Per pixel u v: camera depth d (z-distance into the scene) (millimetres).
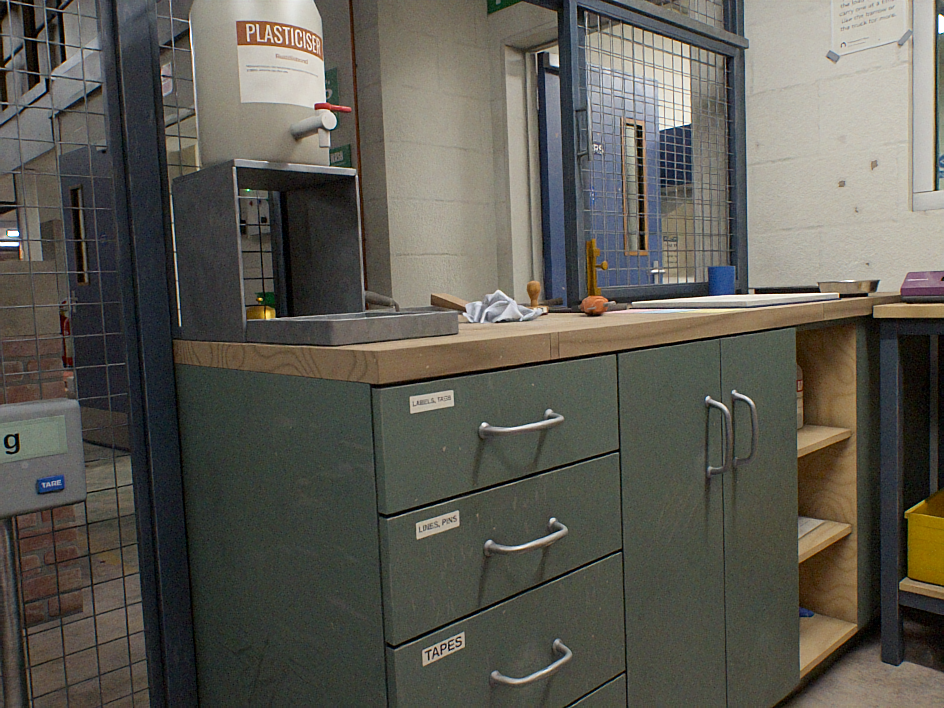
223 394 1210
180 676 1350
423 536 964
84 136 5617
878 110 2326
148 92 1286
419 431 956
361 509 959
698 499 1398
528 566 1097
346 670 1016
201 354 1256
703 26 2347
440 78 3281
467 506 1014
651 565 1303
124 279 1283
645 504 1287
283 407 1078
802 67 2477
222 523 1252
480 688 1039
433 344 966
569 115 1972
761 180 2606
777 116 2548
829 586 2003
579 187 1985
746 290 2655
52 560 2458
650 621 1306
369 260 3233
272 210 1466
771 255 2602
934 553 1898
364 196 3220
